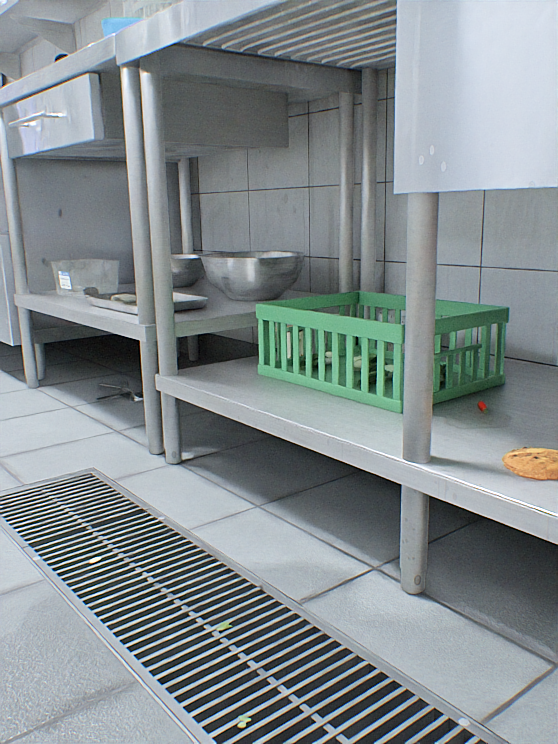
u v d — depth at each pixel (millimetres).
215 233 2399
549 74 677
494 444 988
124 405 1967
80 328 2304
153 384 1516
